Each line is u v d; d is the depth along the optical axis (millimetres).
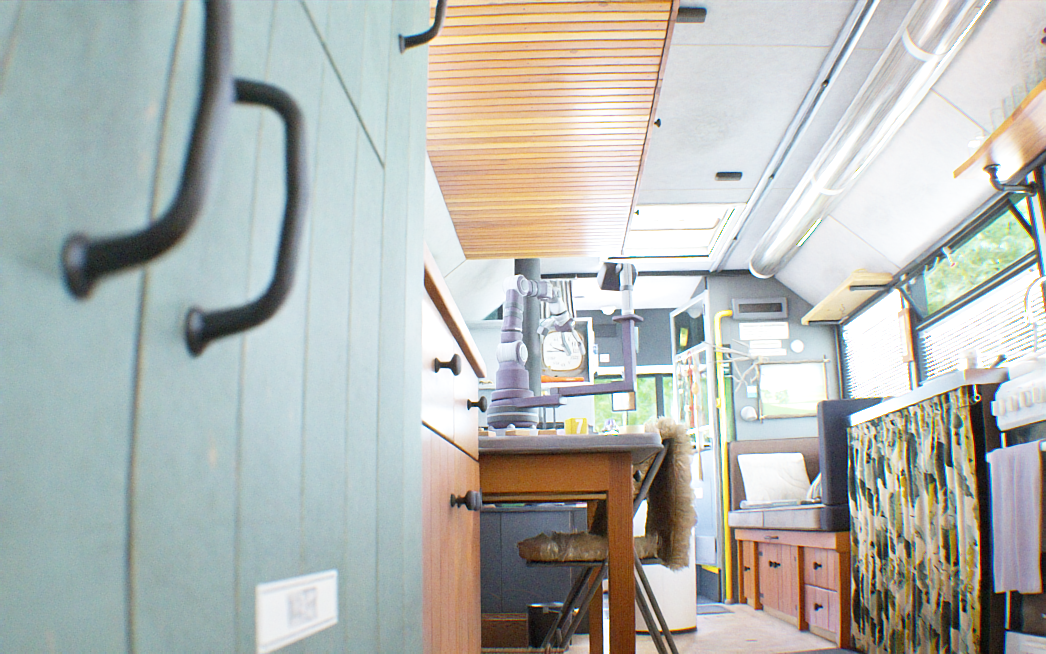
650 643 3540
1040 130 2495
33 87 217
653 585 3844
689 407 5526
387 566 700
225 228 373
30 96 216
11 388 207
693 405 5524
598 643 3213
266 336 426
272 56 437
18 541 204
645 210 4517
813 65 2907
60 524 227
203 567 330
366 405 650
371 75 690
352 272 617
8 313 207
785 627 3731
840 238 4387
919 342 4005
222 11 261
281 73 453
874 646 2673
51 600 216
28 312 217
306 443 488
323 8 538
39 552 213
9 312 208
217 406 358
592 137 2923
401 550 766
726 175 3867
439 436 1220
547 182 3323
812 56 2846
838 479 3108
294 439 466
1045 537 1675
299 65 487
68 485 234
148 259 244
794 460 4923
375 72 706
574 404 4866
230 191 379
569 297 5425
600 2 2128
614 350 6349
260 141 421
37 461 218
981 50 2545
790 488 4771
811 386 5235
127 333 278
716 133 3480
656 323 6384
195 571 322
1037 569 1643
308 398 496
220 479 356
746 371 5230
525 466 1897
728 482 5131
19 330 213
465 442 1547
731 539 5045
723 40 2766
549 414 4859
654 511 2753
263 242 424
